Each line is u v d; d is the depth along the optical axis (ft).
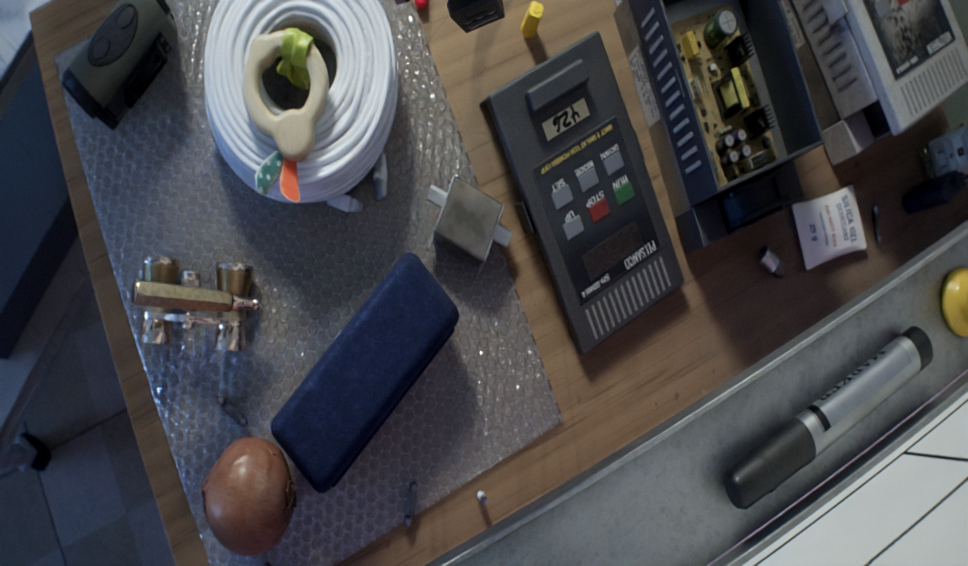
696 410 1.070
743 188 1.994
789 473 1.065
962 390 1.154
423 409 2.009
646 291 2.091
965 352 1.207
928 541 0.835
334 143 1.848
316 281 1.994
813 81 2.236
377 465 1.973
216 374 1.924
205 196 1.964
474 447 2.022
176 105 1.973
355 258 2.018
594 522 1.066
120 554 4.189
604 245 2.046
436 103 2.100
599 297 2.054
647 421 2.114
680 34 2.056
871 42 1.945
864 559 0.885
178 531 1.866
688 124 1.934
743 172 2.047
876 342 1.176
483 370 2.048
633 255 2.071
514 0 2.171
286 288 1.978
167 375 1.901
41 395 4.195
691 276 2.180
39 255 3.360
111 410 4.265
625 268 2.066
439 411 2.016
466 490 2.007
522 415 2.054
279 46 1.787
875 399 1.098
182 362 1.911
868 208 2.313
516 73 2.149
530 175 1.990
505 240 2.030
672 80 1.949
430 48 2.113
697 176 1.963
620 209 2.056
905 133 2.370
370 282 2.018
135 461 4.261
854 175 2.316
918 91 1.959
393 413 1.994
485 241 1.977
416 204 2.061
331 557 1.928
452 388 2.028
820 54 2.149
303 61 1.796
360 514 1.953
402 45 2.099
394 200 2.052
